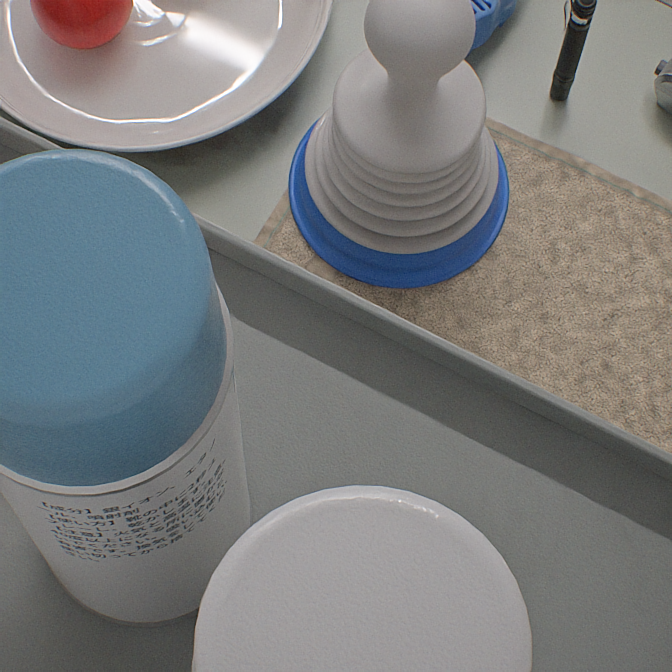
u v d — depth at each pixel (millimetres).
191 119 1099
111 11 1070
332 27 1138
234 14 1129
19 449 275
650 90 1127
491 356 1051
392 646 237
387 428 432
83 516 307
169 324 264
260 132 1108
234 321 442
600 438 426
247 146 1104
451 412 434
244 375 436
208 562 377
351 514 244
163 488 304
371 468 428
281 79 1094
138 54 1117
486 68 1129
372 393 435
